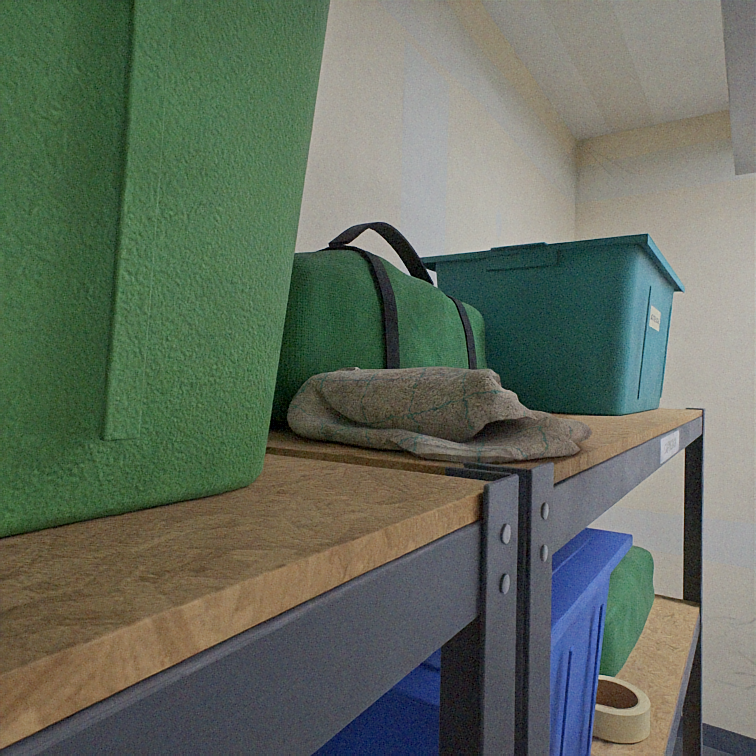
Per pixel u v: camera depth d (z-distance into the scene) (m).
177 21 0.190
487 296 1.008
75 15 0.163
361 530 0.182
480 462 0.339
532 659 0.298
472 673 0.286
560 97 1.865
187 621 0.121
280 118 0.232
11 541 0.163
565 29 1.512
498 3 1.417
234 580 0.135
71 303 0.170
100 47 0.170
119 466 0.188
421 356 0.651
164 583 0.132
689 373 1.970
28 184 0.157
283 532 0.177
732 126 0.576
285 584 0.146
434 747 0.384
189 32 0.194
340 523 0.190
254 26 0.217
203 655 0.125
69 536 0.168
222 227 0.213
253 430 0.237
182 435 0.207
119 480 0.188
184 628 0.121
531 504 0.296
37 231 0.160
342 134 0.955
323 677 0.157
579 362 0.932
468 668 0.287
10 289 0.156
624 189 2.092
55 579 0.134
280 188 0.236
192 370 0.208
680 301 1.989
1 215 0.152
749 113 0.549
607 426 0.684
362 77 1.001
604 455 0.461
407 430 0.407
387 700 0.380
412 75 1.143
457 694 0.290
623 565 1.115
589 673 0.703
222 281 0.215
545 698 0.318
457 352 0.739
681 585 1.971
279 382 0.491
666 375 2.007
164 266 0.194
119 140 0.177
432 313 0.691
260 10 0.218
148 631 0.114
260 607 0.139
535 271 0.961
